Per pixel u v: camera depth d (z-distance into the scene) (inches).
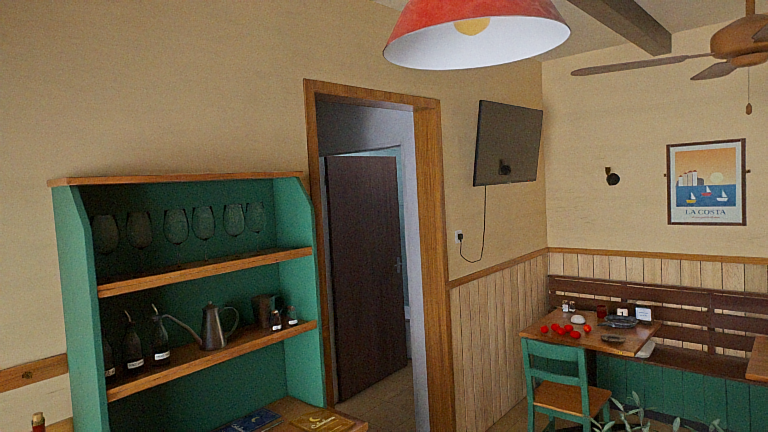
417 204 122.03
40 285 56.13
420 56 34.03
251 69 77.33
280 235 78.74
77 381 55.62
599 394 114.42
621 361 139.35
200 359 60.09
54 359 56.44
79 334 53.84
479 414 131.78
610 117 150.65
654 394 134.49
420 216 121.14
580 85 155.71
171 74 67.59
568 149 159.87
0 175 53.42
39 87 56.11
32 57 55.64
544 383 121.72
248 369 75.41
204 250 69.86
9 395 54.08
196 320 68.95
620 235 151.63
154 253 64.51
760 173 128.14
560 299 163.44
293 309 72.54
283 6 82.15
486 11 24.40
